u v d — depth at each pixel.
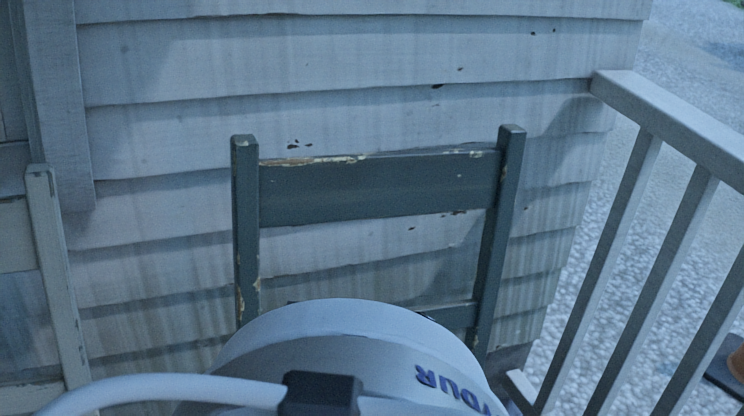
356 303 0.164
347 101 0.935
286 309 0.163
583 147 1.192
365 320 0.153
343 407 0.088
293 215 0.758
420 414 0.088
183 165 0.876
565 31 1.020
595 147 1.206
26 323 0.921
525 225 1.242
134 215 0.892
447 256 1.211
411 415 0.088
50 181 0.601
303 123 0.922
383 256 1.131
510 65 1.007
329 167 0.746
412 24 0.905
